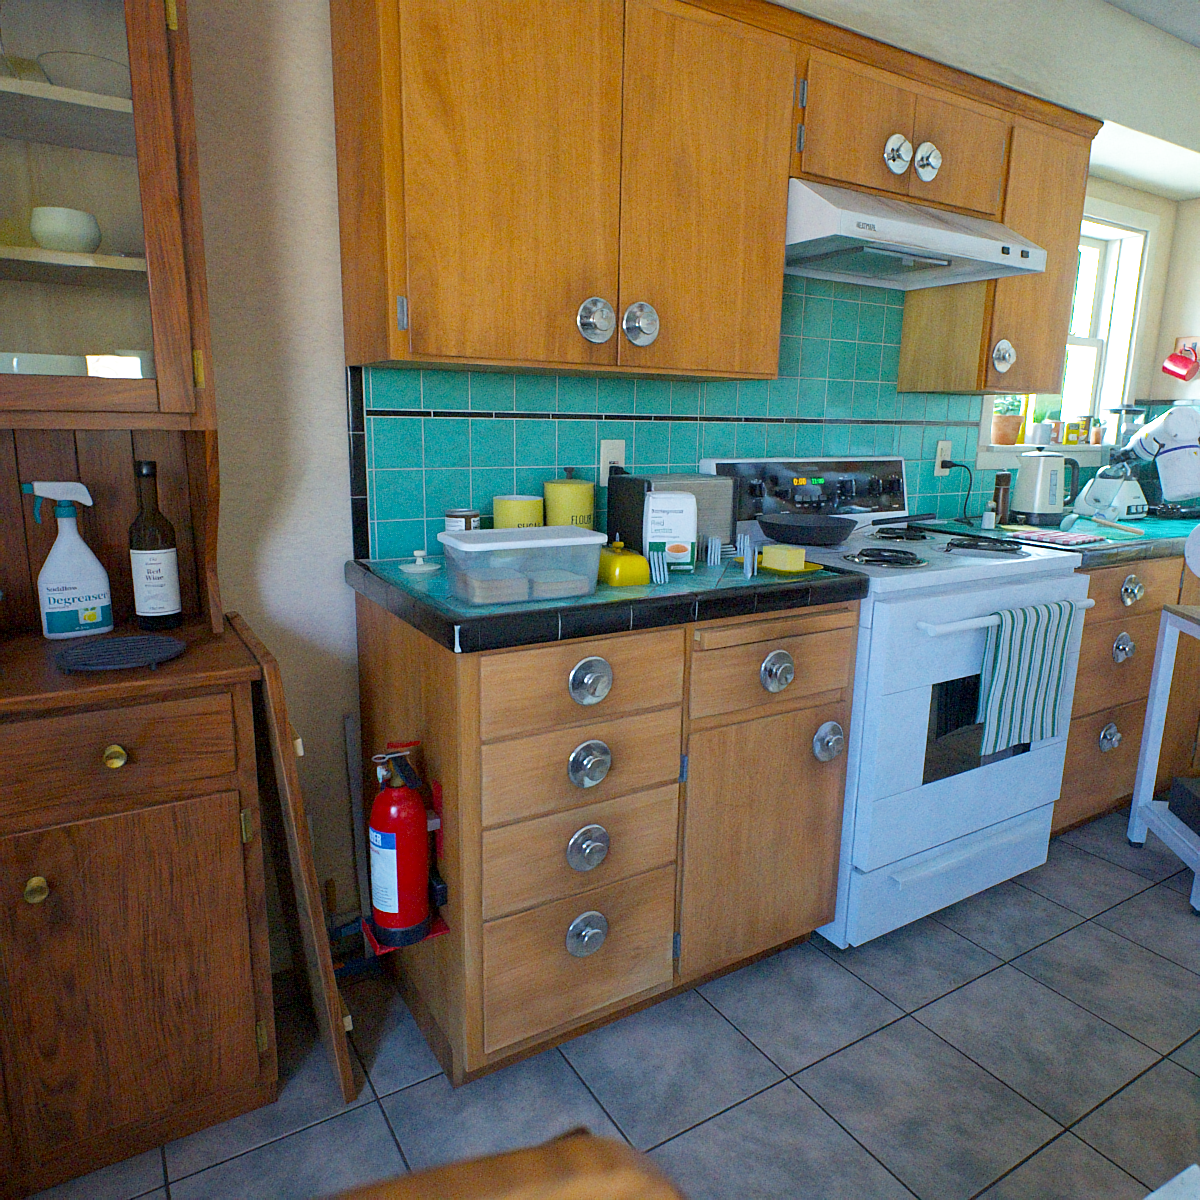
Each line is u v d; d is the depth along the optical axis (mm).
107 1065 1337
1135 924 2147
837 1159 1447
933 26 1986
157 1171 1400
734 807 1719
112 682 1239
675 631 1554
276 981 1871
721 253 1814
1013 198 2276
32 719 1200
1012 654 1912
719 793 1690
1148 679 2548
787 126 1843
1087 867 2419
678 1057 1671
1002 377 2392
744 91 1769
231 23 1534
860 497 2502
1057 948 2042
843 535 2129
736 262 1839
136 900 1314
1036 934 2096
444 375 1853
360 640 1842
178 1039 1389
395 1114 1522
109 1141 1371
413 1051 1673
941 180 2121
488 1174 287
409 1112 1527
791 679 1696
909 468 2707
